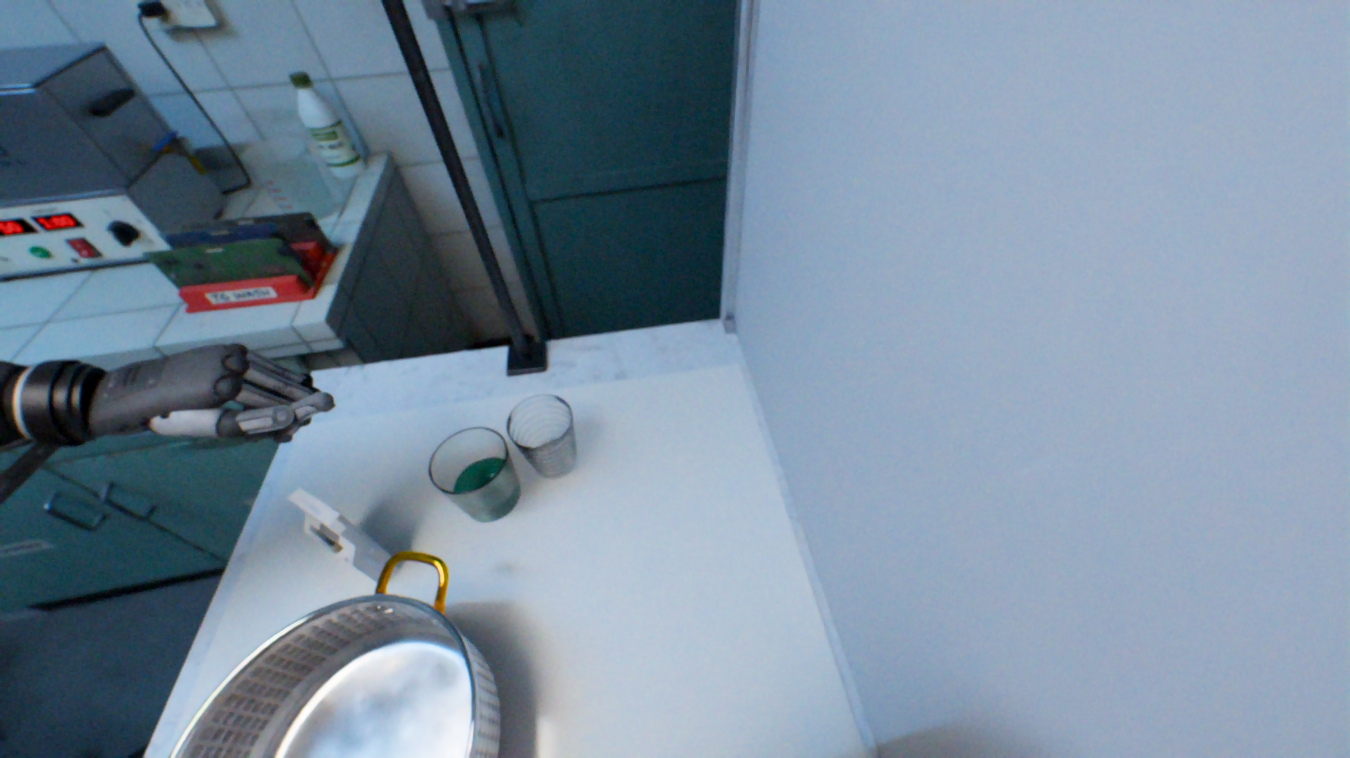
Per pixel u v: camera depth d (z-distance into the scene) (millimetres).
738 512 622
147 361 387
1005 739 278
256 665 437
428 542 603
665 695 496
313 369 908
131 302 841
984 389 256
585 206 1438
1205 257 152
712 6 1142
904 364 329
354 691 498
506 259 1489
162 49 982
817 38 390
